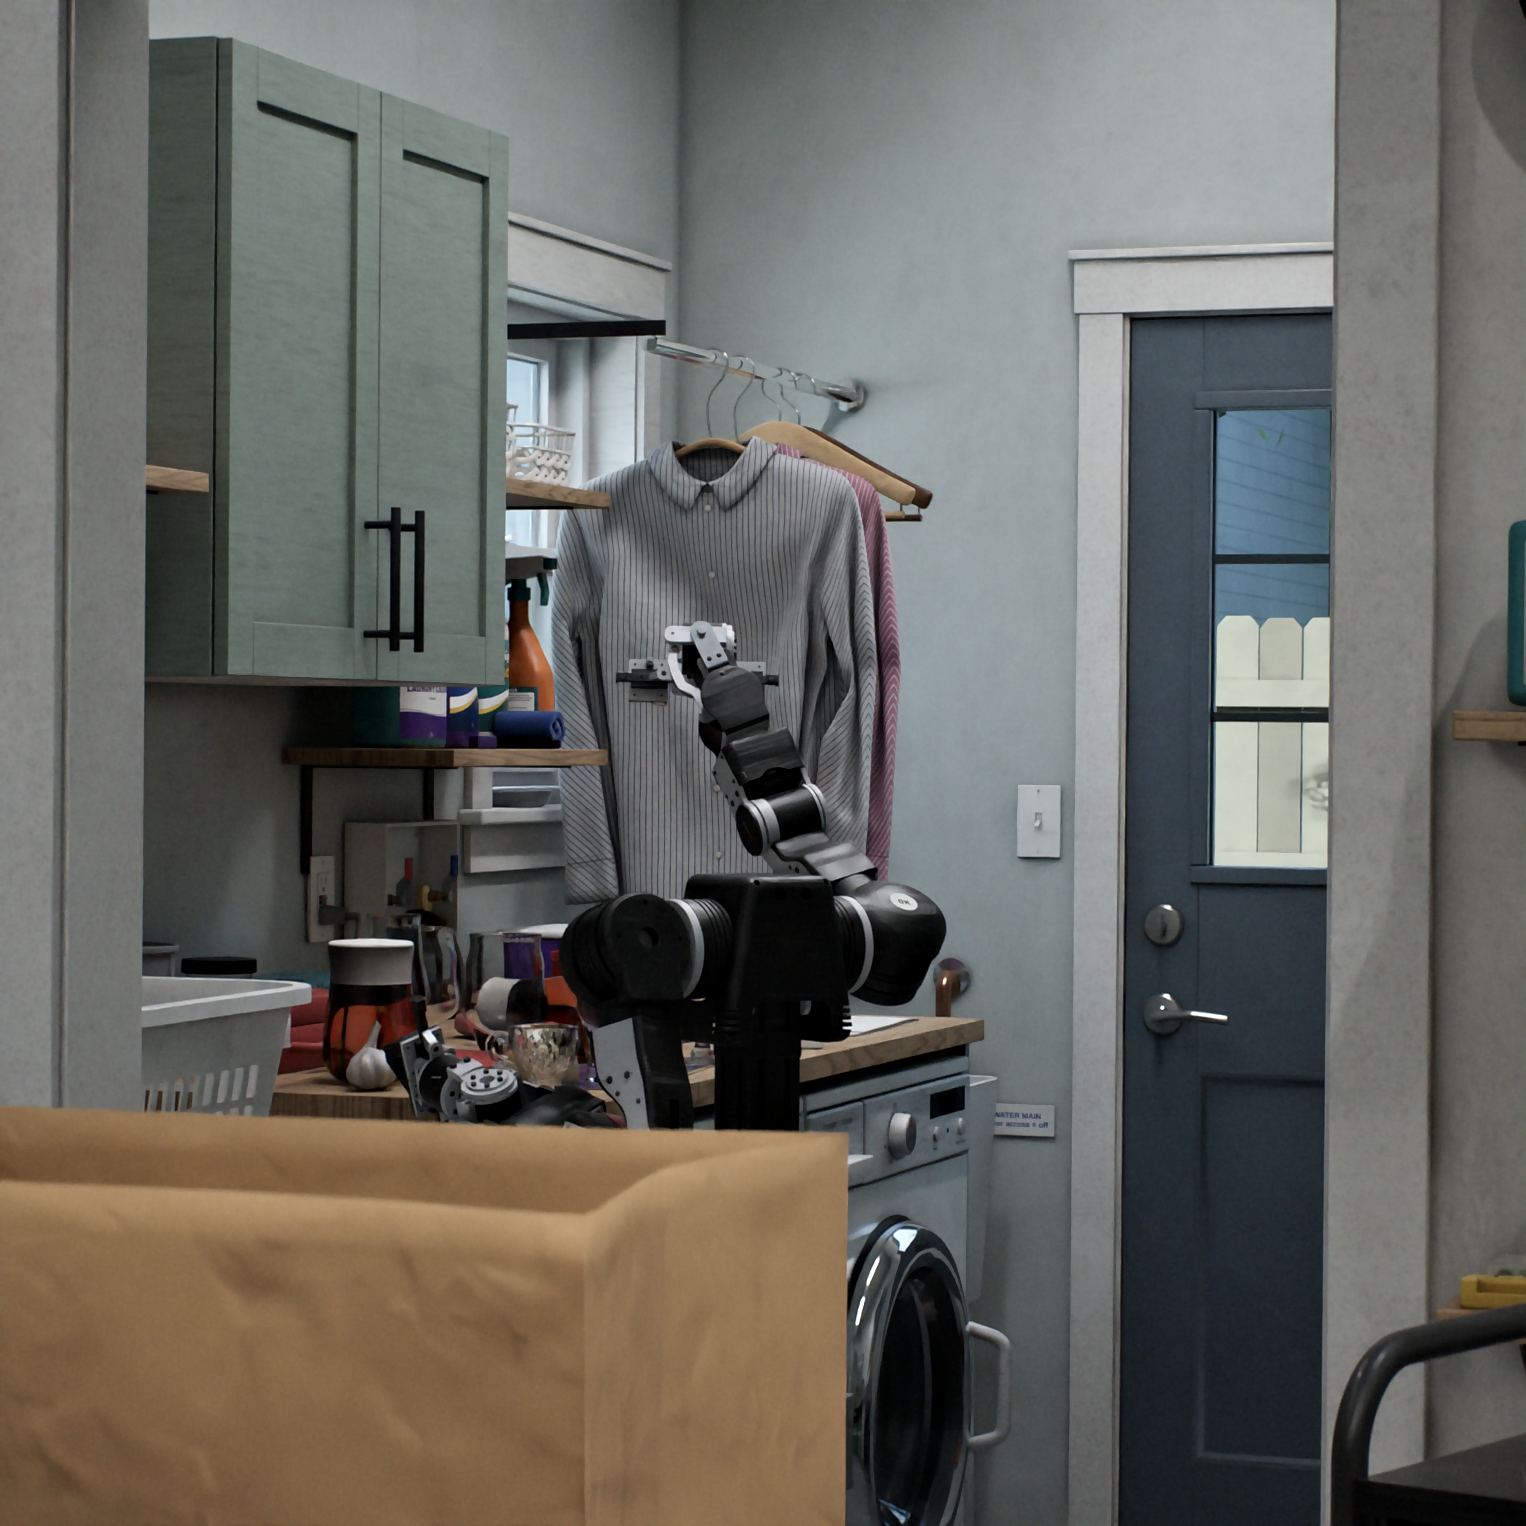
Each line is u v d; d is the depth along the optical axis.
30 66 3.204
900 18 6.464
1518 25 2.839
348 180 4.692
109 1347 0.907
